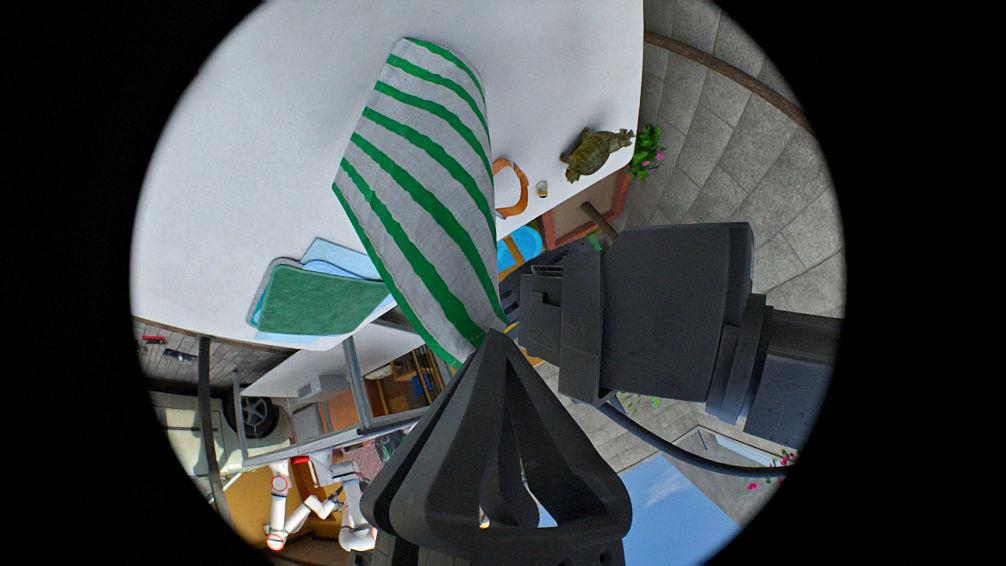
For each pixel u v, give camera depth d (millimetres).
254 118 129
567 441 55
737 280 53
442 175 122
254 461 1153
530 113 242
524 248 1827
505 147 272
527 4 139
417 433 65
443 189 119
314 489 3199
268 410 1978
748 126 547
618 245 87
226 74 90
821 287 476
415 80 153
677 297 67
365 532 857
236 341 1335
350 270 331
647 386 75
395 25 126
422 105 143
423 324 110
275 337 375
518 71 195
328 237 270
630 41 187
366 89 160
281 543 768
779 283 703
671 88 779
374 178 148
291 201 208
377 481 55
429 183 120
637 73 228
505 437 75
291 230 234
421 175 123
